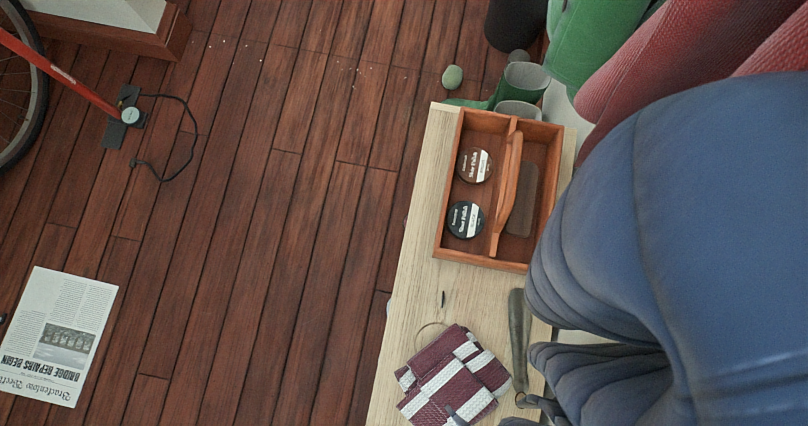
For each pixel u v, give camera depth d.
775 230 0.134
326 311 1.476
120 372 1.427
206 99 1.628
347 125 1.613
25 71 1.642
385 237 1.536
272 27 1.693
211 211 1.541
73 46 1.666
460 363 0.784
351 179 1.571
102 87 1.633
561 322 0.471
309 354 1.446
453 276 0.888
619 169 0.239
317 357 1.445
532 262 0.473
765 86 0.176
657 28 0.390
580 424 0.268
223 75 1.648
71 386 1.413
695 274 0.149
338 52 1.673
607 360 0.382
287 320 1.468
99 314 1.460
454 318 0.871
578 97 0.575
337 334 1.460
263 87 1.640
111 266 1.497
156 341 1.449
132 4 1.389
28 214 1.531
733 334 0.128
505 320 0.871
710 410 0.131
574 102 0.587
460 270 0.890
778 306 0.121
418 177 0.929
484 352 0.787
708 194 0.165
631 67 0.444
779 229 0.133
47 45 1.666
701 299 0.143
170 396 1.413
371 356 1.447
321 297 1.485
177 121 1.608
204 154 1.584
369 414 0.832
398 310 0.873
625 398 0.239
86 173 1.564
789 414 0.108
